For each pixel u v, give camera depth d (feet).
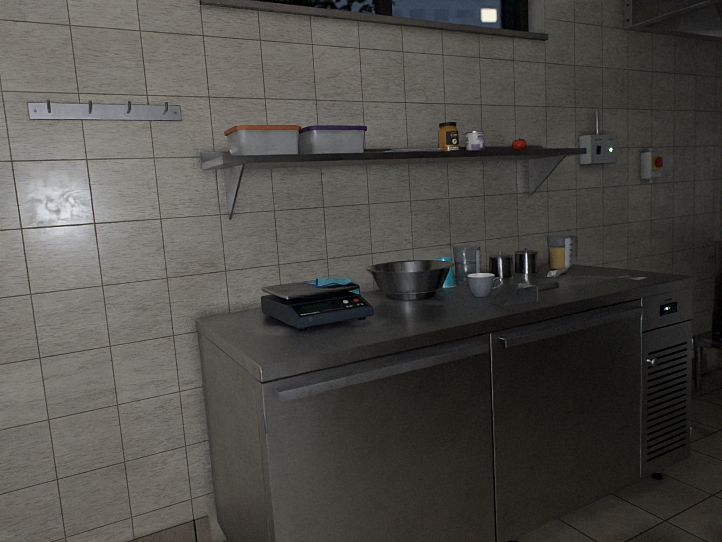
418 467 5.157
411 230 7.651
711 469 7.669
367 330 5.227
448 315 5.641
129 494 6.156
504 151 7.176
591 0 8.934
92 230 5.753
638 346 6.579
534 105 8.540
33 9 5.344
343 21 6.899
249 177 6.499
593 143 8.900
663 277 7.012
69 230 5.652
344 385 4.574
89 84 5.626
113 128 5.766
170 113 6.008
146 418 6.174
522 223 8.630
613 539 6.307
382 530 5.022
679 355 7.016
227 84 6.285
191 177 6.184
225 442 5.695
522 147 7.454
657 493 7.169
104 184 5.770
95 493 5.986
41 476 5.722
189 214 6.208
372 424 4.872
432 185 7.755
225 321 6.031
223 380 5.447
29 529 5.711
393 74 7.304
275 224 6.701
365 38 7.064
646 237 10.124
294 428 4.513
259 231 6.613
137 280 6.005
